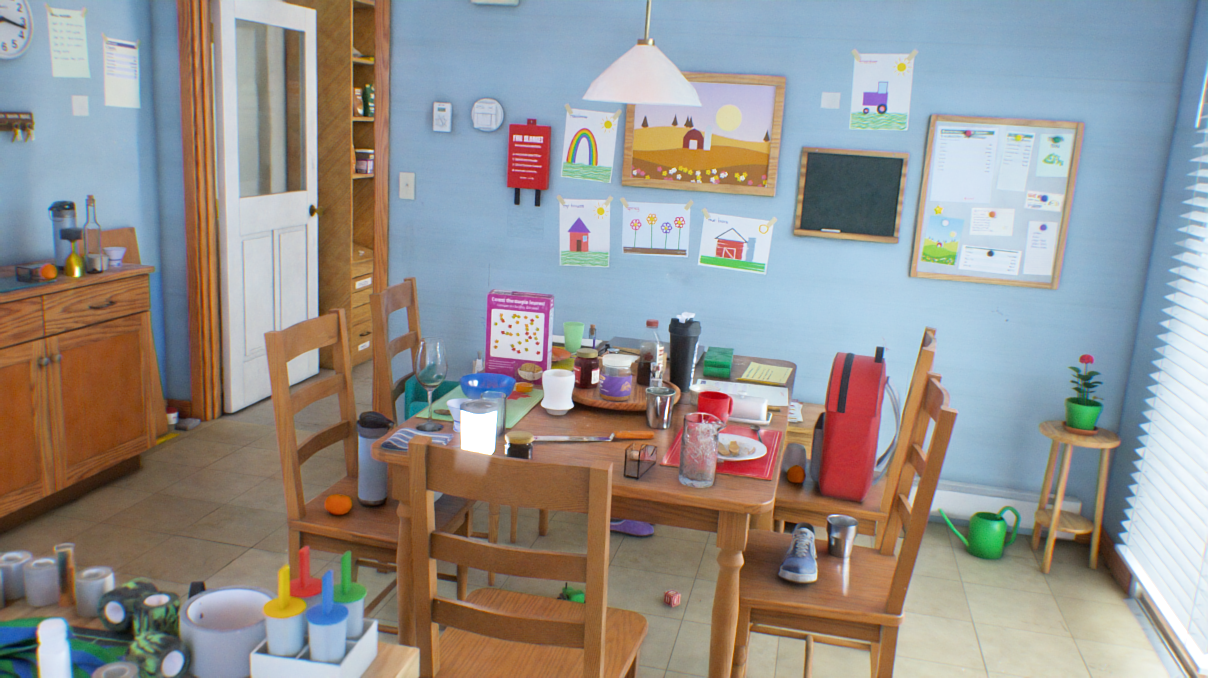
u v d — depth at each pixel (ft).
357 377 18.573
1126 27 11.505
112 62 13.698
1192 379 9.791
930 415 8.017
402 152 13.883
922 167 12.338
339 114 17.899
